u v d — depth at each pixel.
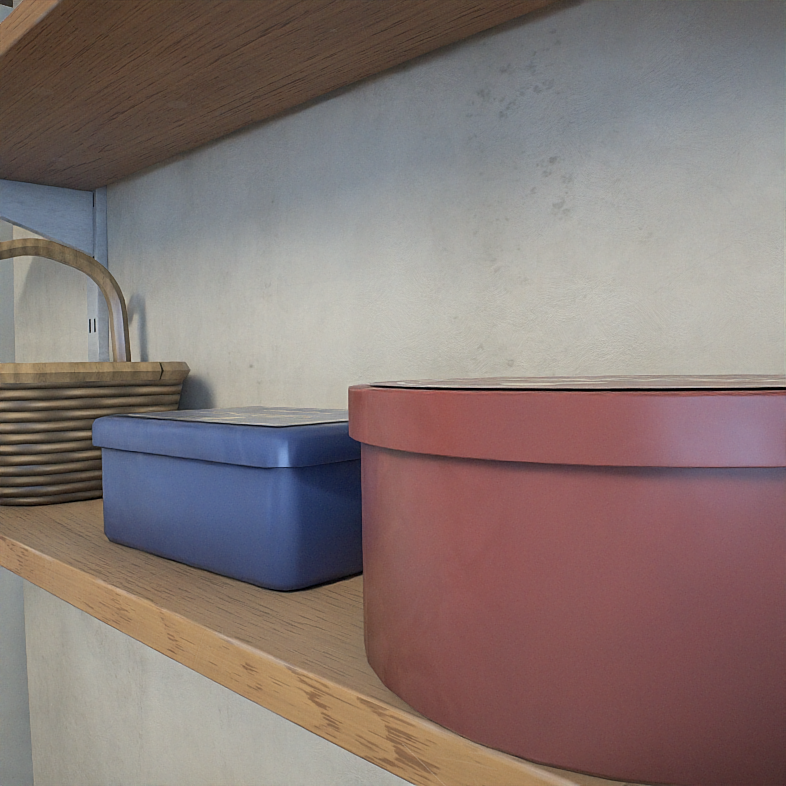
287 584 0.325
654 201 0.363
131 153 0.641
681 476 0.165
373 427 0.217
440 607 0.198
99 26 0.399
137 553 0.401
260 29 0.409
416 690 0.207
